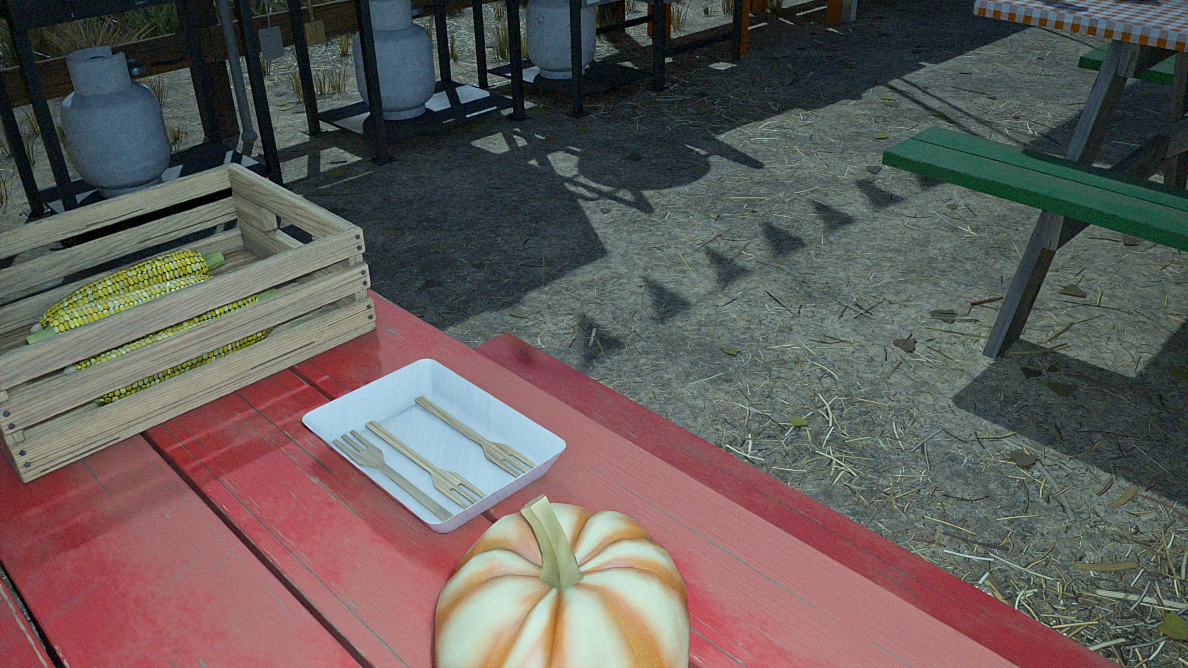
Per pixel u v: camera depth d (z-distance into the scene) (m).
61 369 0.930
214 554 0.723
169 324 0.836
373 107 3.474
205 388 0.885
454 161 3.580
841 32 5.211
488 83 4.443
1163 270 2.732
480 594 0.529
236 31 3.714
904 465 1.993
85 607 0.676
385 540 0.734
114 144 3.000
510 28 3.806
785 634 0.648
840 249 2.880
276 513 0.763
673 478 0.793
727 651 0.636
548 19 4.055
